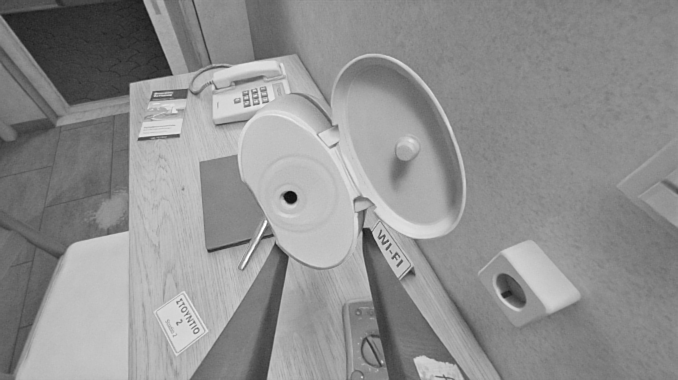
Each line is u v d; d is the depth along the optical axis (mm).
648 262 246
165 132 772
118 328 773
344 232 112
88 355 732
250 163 109
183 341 478
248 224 595
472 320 498
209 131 779
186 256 567
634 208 245
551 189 307
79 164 1710
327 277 547
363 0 546
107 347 745
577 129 269
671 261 232
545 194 315
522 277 320
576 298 308
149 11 972
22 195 1573
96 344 749
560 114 279
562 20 257
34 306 1235
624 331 278
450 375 70
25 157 1735
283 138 107
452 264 509
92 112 1989
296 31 979
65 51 2450
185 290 528
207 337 483
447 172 96
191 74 937
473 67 357
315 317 505
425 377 70
